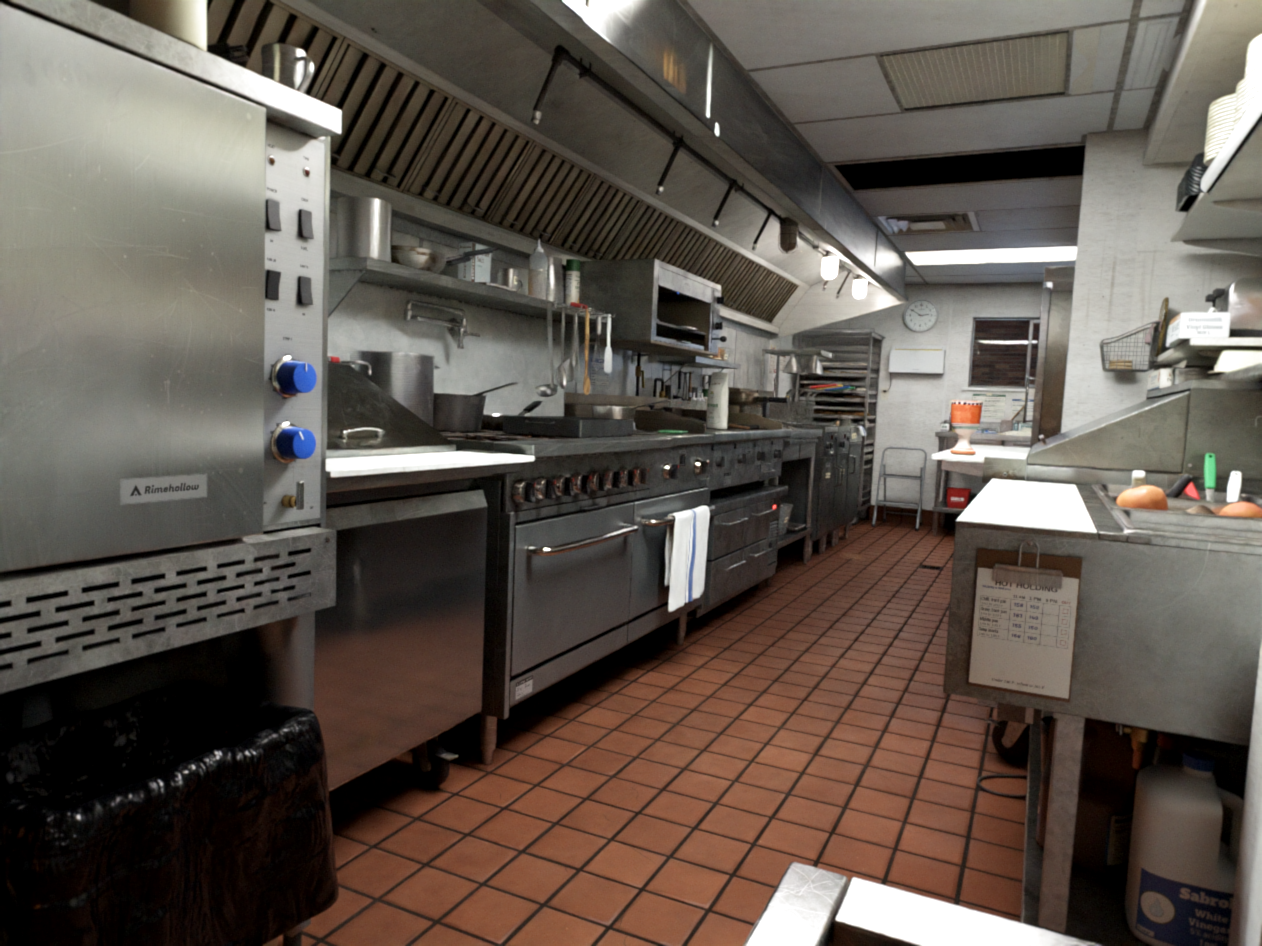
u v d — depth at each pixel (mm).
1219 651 1260
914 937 342
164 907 1120
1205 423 2291
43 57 1003
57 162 1026
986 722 2922
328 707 1784
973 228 5484
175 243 1170
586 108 3252
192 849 1186
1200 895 1318
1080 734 1356
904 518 8111
